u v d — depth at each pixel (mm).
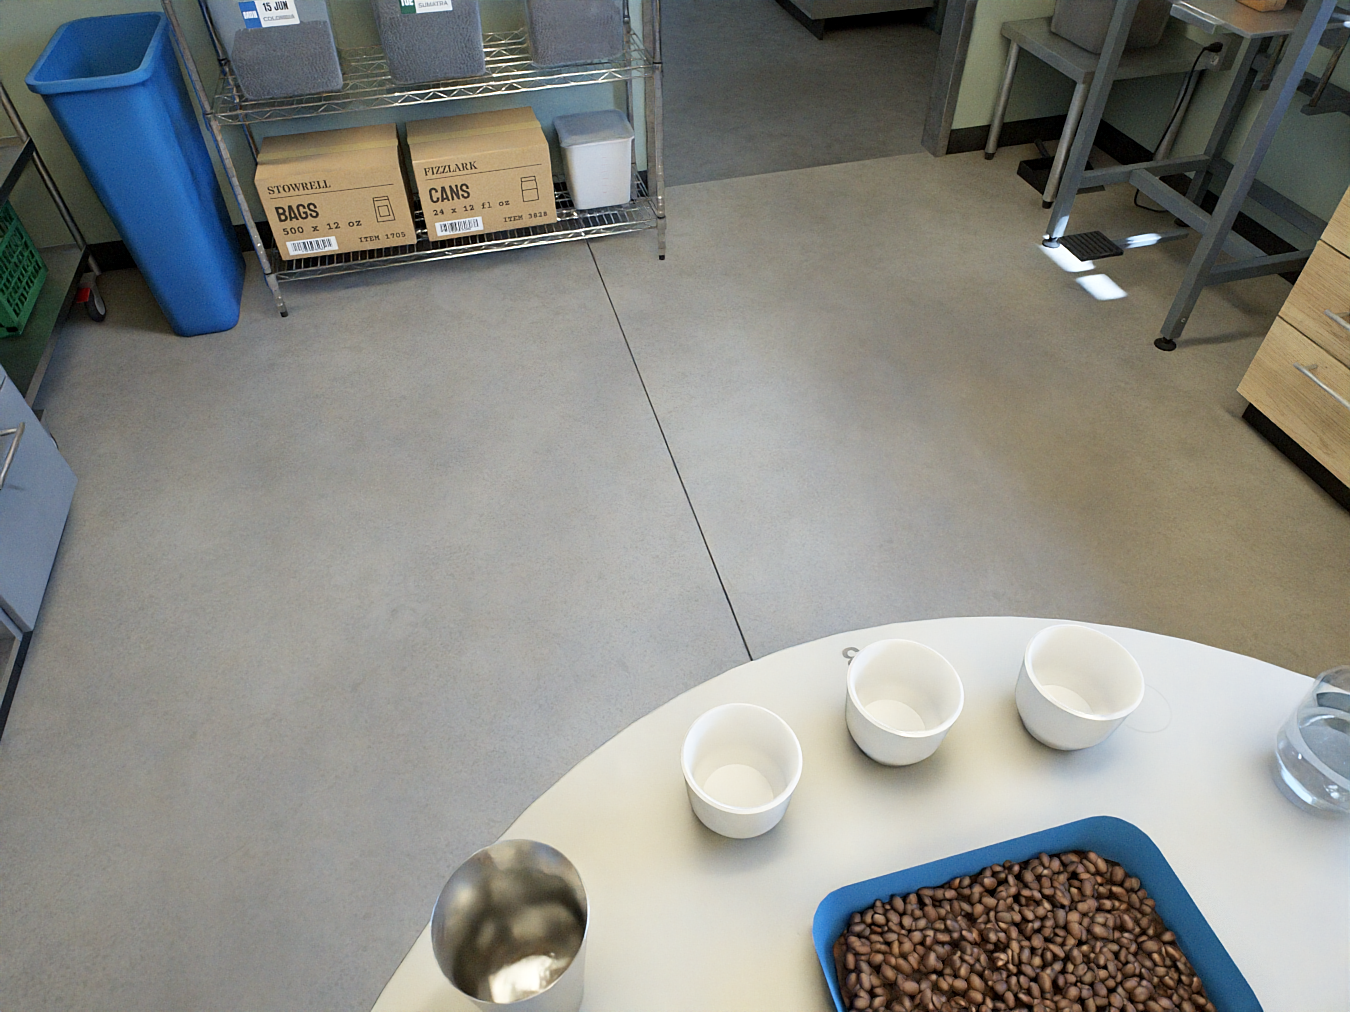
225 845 1575
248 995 1404
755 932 584
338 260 2989
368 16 2651
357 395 2473
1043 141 3546
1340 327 1952
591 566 2018
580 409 2413
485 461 2273
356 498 2186
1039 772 660
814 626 1889
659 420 2375
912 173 3369
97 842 1583
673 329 2672
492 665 1834
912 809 642
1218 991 543
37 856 1567
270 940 1461
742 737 650
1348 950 571
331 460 2285
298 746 1710
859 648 741
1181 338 2595
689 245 3019
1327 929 580
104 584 2005
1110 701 674
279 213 2601
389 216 2683
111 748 1714
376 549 2066
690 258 2959
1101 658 674
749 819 581
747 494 2172
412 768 1674
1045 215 3123
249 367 2573
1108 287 2793
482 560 2036
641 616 1916
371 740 1717
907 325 2665
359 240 2712
